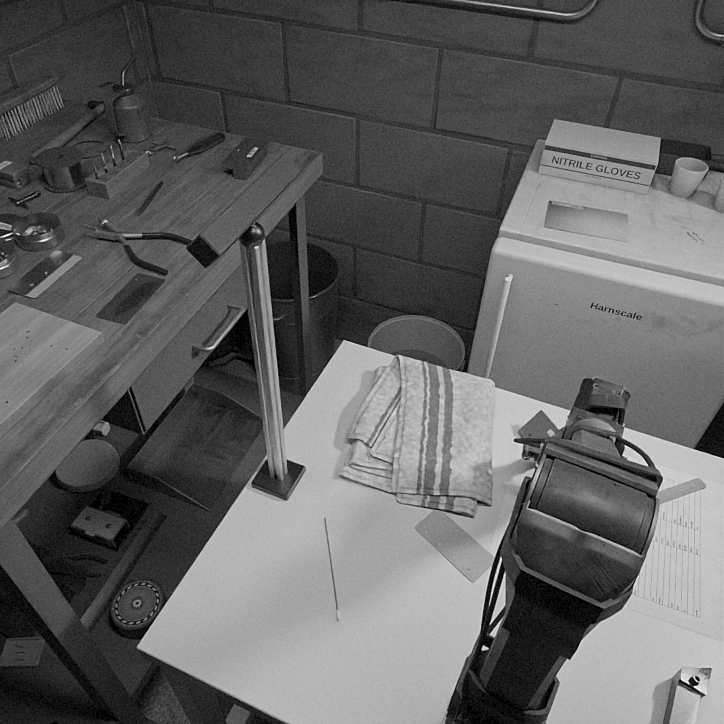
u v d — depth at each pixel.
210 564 0.842
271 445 0.879
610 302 1.124
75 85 1.544
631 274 1.094
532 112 1.466
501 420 1.035
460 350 1.831
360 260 1.937
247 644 0.769
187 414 1.709
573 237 1.165
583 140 1.296
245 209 0.599
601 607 0.407
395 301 1.994
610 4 1.274
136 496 1.523
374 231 1.849
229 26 1.600
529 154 1.533
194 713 0.922
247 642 0.771
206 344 1.121
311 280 1.969
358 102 1.606
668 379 1.186
